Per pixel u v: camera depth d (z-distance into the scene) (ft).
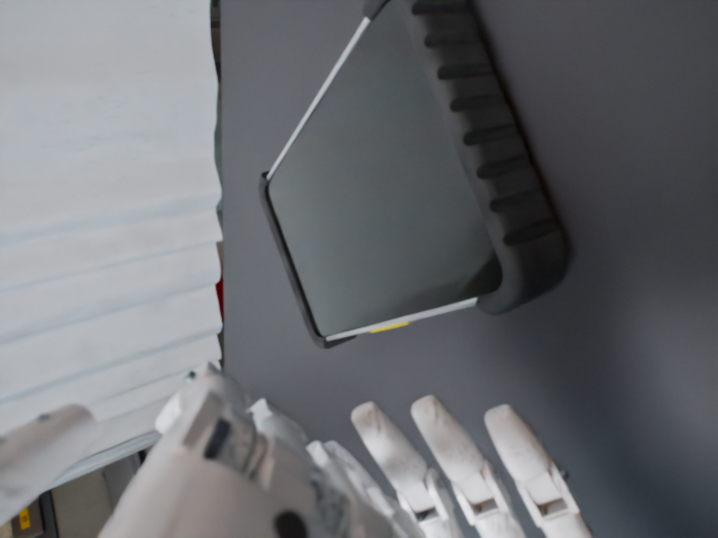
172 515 0.178
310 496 0.235
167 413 0.425
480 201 0.534
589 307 0.589
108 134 1.533
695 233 0.464
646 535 0.607
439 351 0.892
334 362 1.353
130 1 1.327
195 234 2.013
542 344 0.670
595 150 0.528
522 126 0.602
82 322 2.156
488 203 0.528
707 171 0.442
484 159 0.530
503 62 0.601
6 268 1.676
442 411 0.475
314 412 1.629
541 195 0.572
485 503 0.516
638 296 0.531
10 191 1.521
